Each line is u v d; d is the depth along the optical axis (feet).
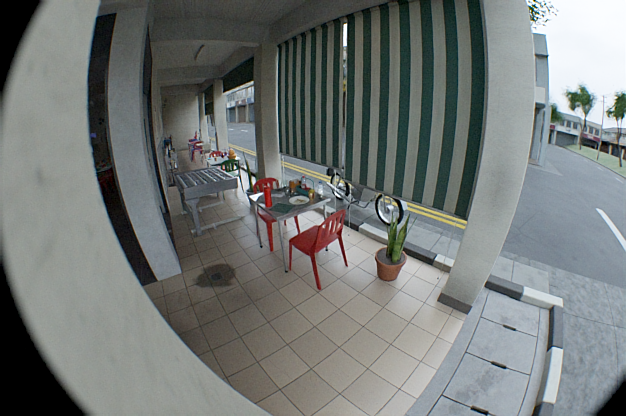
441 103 5.550
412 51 5.683
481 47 4.187
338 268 7.593
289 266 7.316
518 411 1.406
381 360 3.972
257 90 11.095
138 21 3.182
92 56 2.554
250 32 9.294
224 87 17.997
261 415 0.611
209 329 4.336
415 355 3.995
